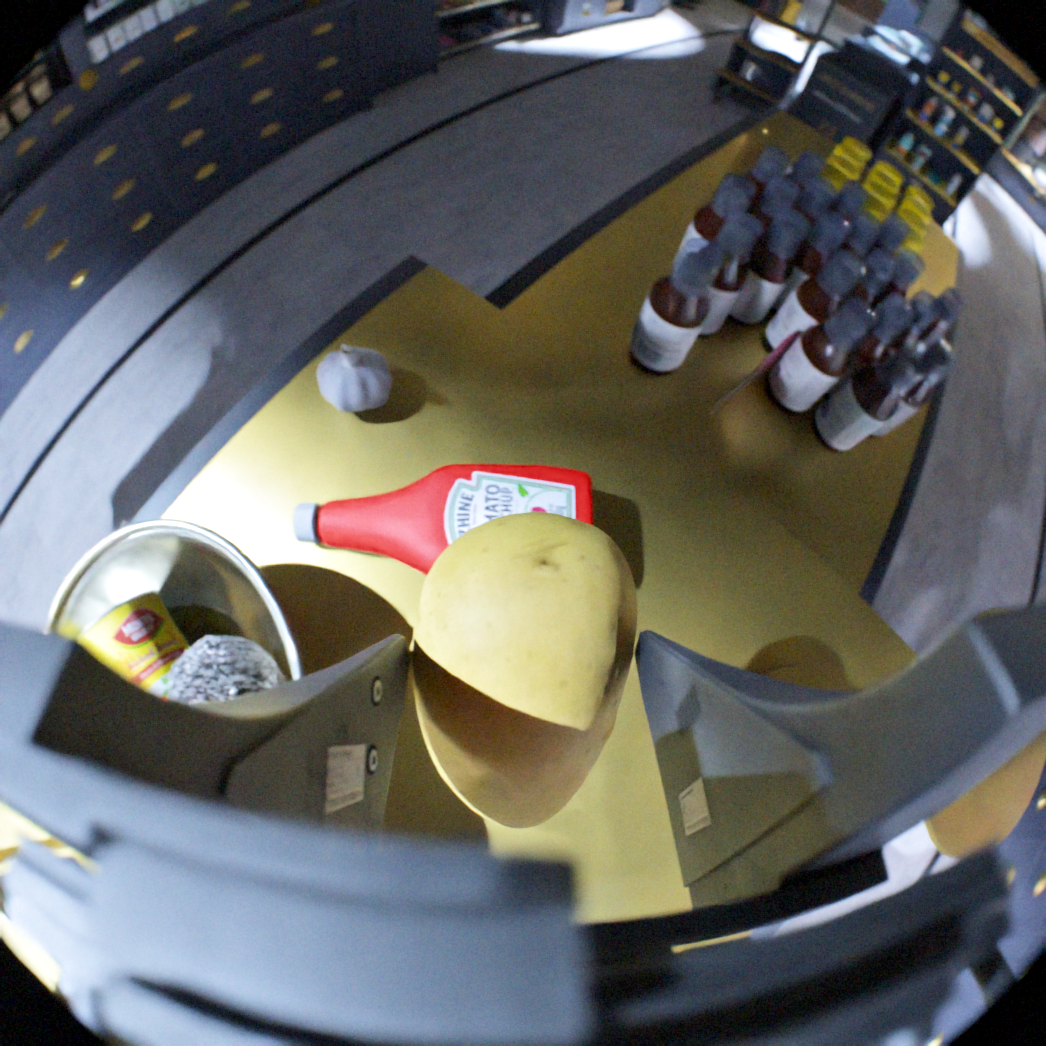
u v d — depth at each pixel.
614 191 1.990
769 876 0.061
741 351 0.591
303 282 1.712
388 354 0.424
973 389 1.904
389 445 0.400
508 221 1.870
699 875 0.088
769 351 0.597
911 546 1.597
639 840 0.325
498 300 0.581
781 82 2.342
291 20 1.290
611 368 0.564
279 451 0.391
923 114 1.604
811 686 0.361
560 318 0.580
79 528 1.361
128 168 1.299
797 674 0.364
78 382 1.524
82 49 0.720
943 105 1.561
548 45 2.533
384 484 0.390
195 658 0.248
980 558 1.617
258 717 0.062
